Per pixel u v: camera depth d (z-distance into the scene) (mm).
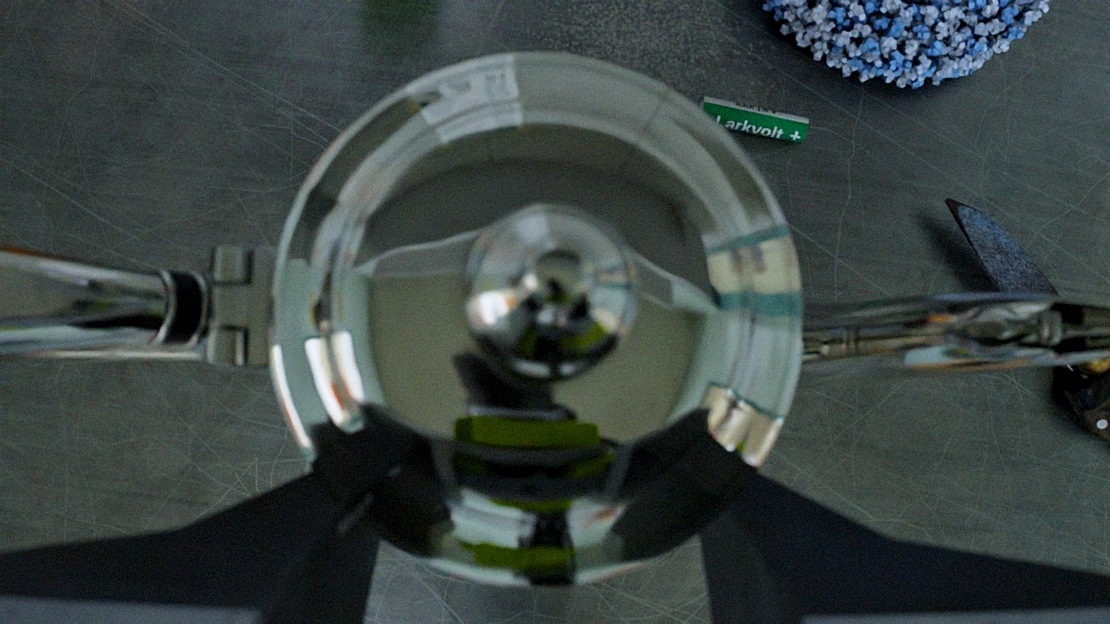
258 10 315
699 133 112
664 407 97
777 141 326
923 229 327
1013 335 124
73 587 79
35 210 301
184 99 310
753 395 108
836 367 168
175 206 306
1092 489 323
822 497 314
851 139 328
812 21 302
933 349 137
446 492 97
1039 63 338
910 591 82
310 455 105
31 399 295
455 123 101
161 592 79
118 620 72
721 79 326
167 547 88
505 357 79
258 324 110
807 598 81
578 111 102
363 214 99
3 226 300
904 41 308
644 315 96
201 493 297
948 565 88
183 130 308
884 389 320
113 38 309
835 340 165
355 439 103
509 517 98
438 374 94
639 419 96
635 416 96
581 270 69
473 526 103
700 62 326
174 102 309
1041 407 325
